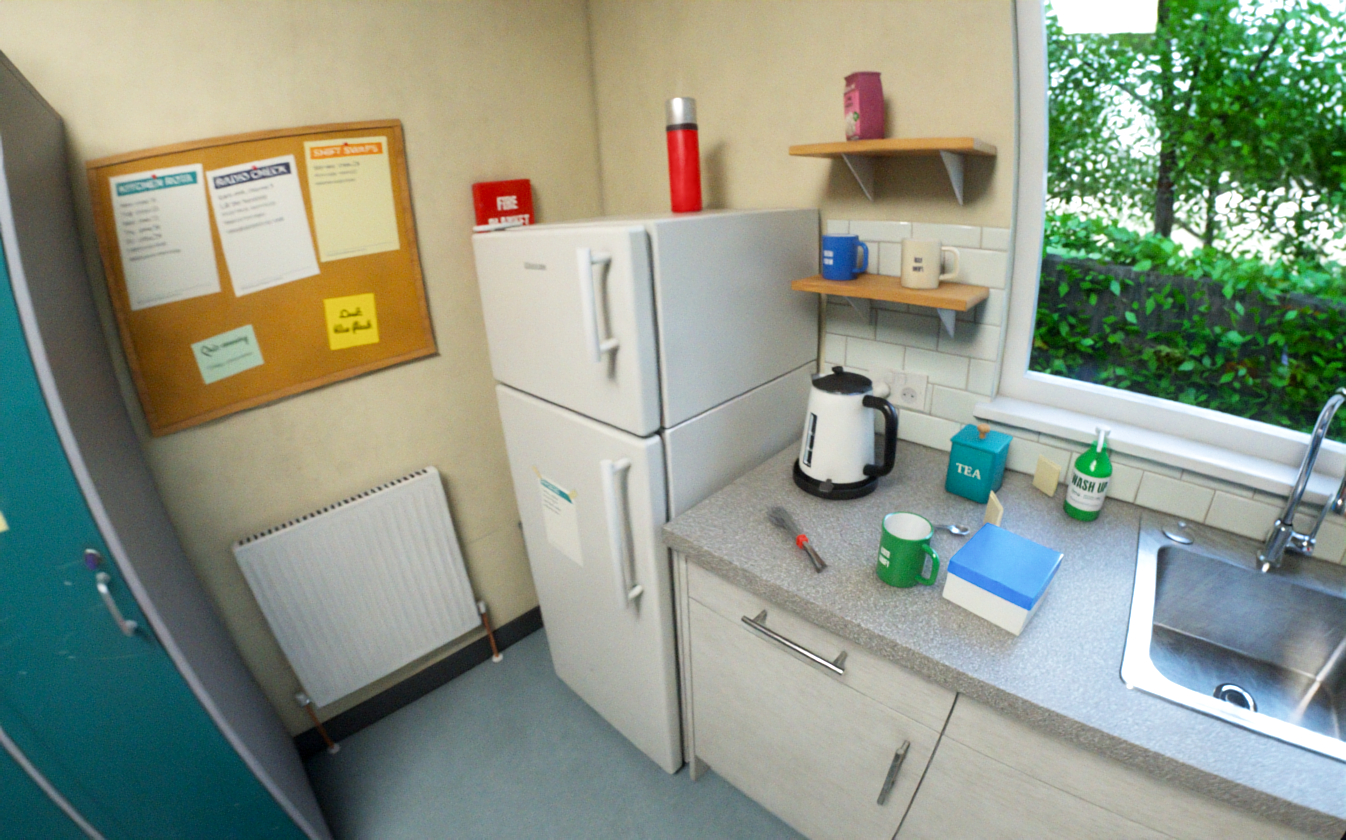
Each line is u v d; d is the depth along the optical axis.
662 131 1.480
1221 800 0.349
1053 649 0.597
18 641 0.509
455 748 1.452
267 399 1.162
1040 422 0.948
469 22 1.287
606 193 1.735
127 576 0.644
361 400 1.352
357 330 1.294
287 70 1.017
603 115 1.631
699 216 0.919
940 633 0.668
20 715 0.502
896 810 0.798
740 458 1.166
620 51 1.490
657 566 1.048
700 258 0.941
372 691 1.519
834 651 0.812
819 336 1.325
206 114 0.923
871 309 1.194
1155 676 0.504
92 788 0.588
